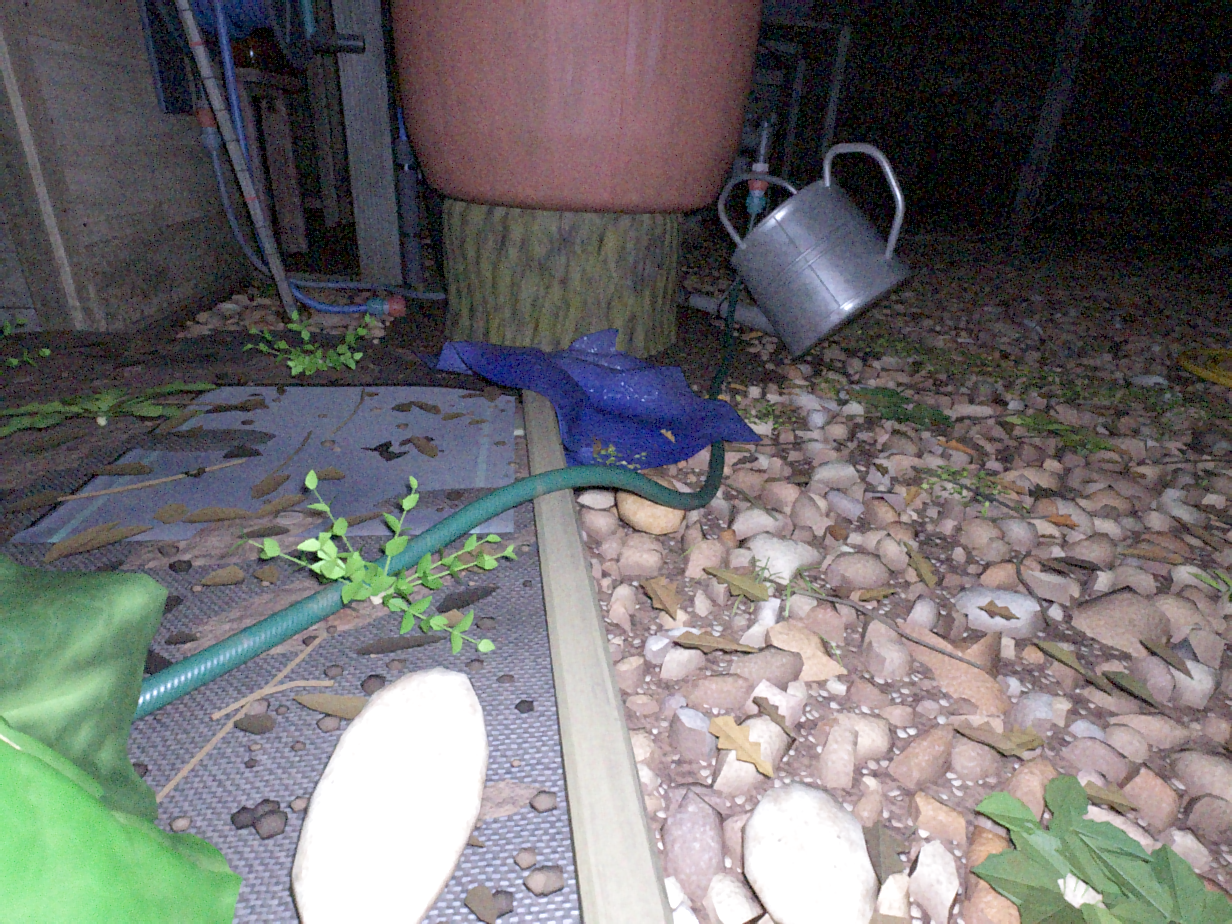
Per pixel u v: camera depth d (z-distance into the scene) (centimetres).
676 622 49.2
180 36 102.0
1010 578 56.9
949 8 518.3
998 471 79.3
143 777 26.0
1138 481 77.1
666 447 74.3
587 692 28.8
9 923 13.5
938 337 134.9
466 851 23.9
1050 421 86.7
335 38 111.0
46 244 80.3
